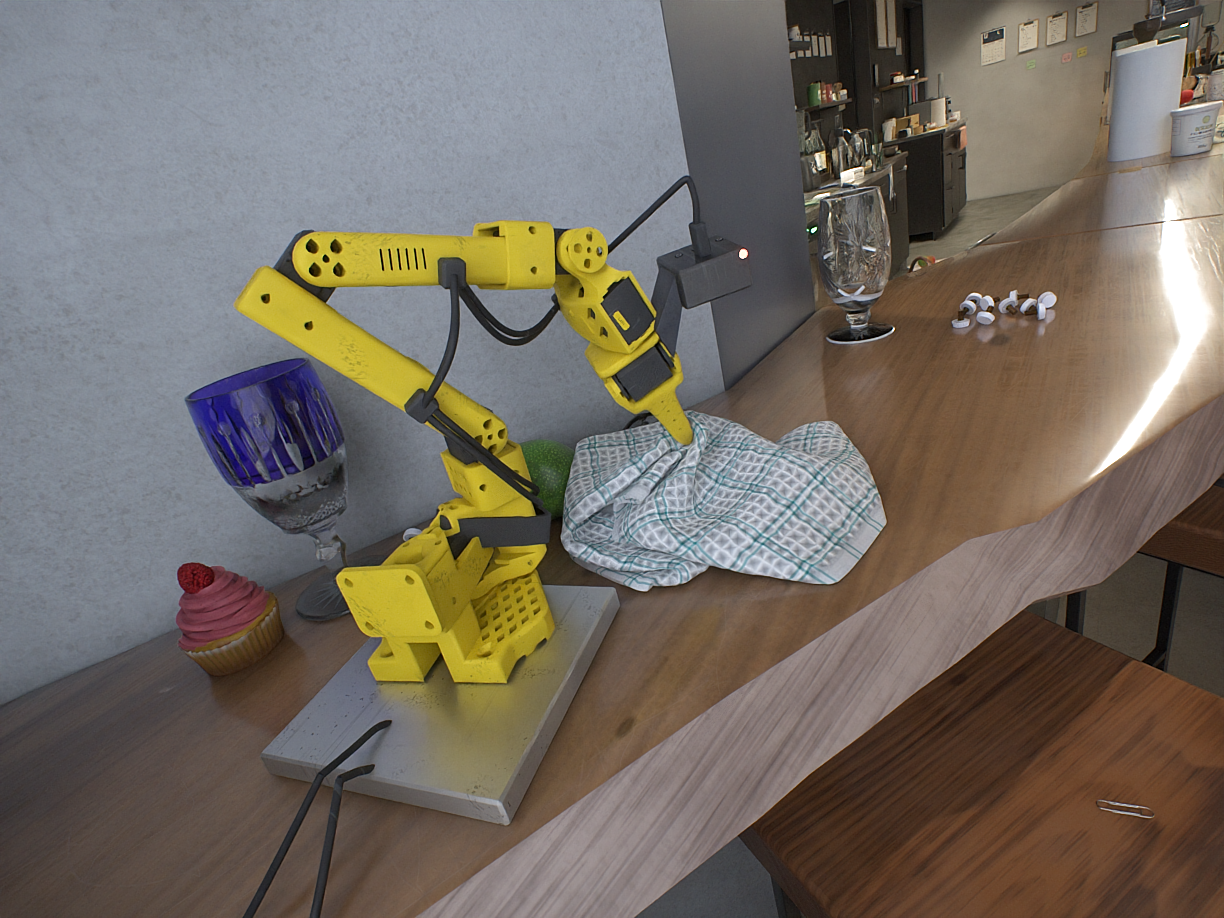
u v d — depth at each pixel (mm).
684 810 292
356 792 317
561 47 547
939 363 640
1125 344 577
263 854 299
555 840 278
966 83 6752
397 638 346
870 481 434
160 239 455
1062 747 492
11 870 327
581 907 269
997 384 565
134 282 455
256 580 545
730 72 689
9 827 356
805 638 342
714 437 495
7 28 394
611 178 598
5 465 448
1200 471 433
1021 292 782
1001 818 456
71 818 351
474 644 352
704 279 356
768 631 353
